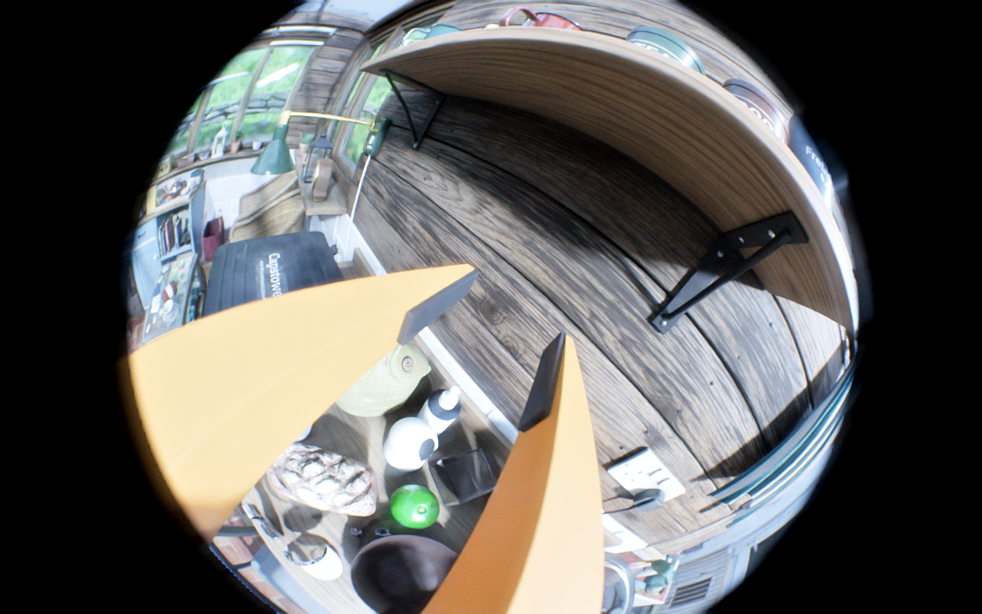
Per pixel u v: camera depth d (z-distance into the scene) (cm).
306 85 61.1
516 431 41.7
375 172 52.1
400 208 47.5
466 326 42.6
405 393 33.5
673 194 18.7
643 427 26.5
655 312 23.6
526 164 28.7
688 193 16.1
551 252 30.1
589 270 27.7
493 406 43.7
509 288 35.5
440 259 42.9
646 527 26.3
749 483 10.2
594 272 27.3
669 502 23.5
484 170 32.9
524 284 33.8
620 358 27.4
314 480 17.1
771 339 13.0
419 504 23.6
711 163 8.4
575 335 30.8
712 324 19.0
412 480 31.5
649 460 25.2
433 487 32.3
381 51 47.4
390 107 43.8
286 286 31.6
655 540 24.6
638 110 9.8
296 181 95.6
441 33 14.4
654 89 6.2
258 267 29.4
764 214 6.4
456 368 47.0
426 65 17.1
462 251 39.3
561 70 10.0
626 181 21.8
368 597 9.2
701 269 18.5
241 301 23.2
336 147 81.1
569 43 6.1
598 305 27.9
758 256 7.8
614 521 31.4
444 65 16.3
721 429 18.4
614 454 29.9
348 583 10.7
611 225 24.5
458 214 37.9
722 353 18.5
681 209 18.7
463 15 21.2
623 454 28.9
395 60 15.8
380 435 34.9
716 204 12.5
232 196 76.4
